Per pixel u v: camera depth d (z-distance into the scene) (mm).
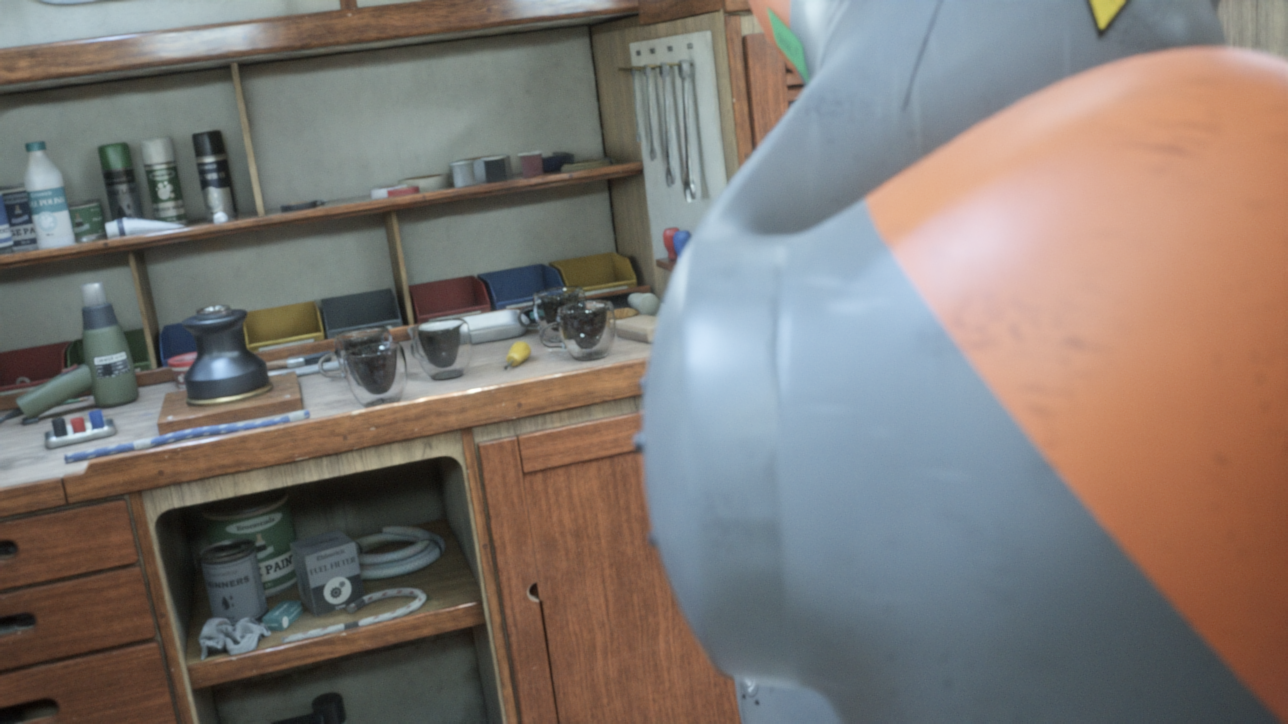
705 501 249
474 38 2750
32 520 1791
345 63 2569
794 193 340
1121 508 217
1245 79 231
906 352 233
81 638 1842
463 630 2443
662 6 2219
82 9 2092
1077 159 230
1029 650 228
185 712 1919
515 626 2035
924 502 229
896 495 232
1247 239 216
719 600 255
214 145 2429
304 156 2582
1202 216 218
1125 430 216
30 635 1821
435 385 2075
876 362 236
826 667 260
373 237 2654
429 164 2657
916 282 236
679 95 2189
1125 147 227
